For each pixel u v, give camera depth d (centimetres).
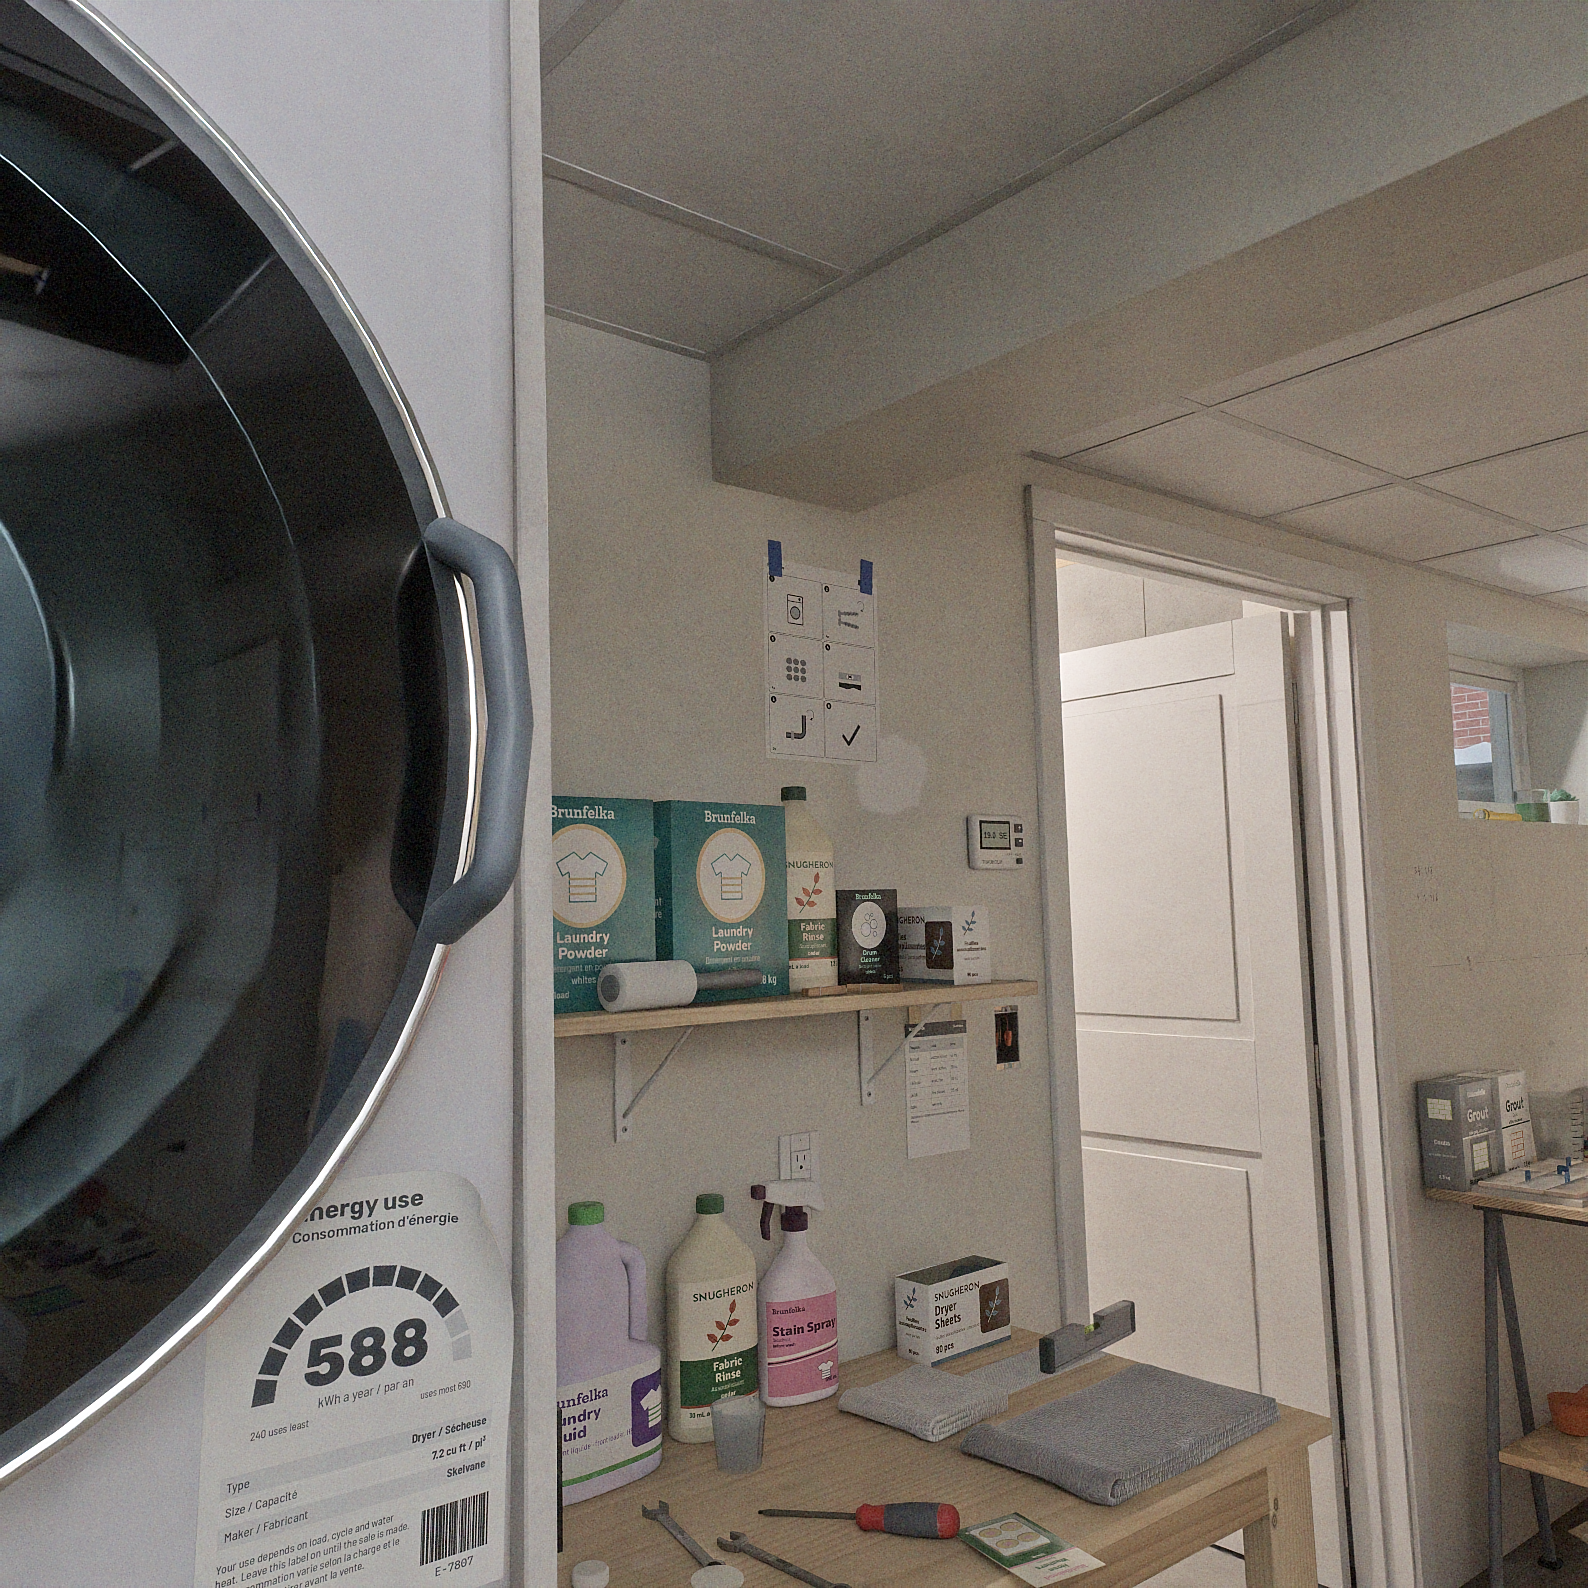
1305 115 118.3
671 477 178.6
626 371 175.4
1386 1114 280.5
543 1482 71.1
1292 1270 289.7
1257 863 298.5
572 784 165.3
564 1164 160.5
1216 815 306.6
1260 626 300.1
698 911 159.2
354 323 57.7
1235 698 304.8
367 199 63.6
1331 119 116.4
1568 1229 332.6
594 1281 145.4
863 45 118.7
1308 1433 157.6
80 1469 52.4
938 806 205.8
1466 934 312.4
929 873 203.4
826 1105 187.0
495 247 67.8
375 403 58.2
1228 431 217.6
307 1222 58.3
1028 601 223.2
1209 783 308.2
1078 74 123.8
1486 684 377.4
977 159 136.9
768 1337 168.0
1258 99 121.8
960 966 181.9
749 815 166.4
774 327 173.5
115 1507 53.1
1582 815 378.4
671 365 180.1
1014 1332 194.6
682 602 178.1
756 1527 135.6
